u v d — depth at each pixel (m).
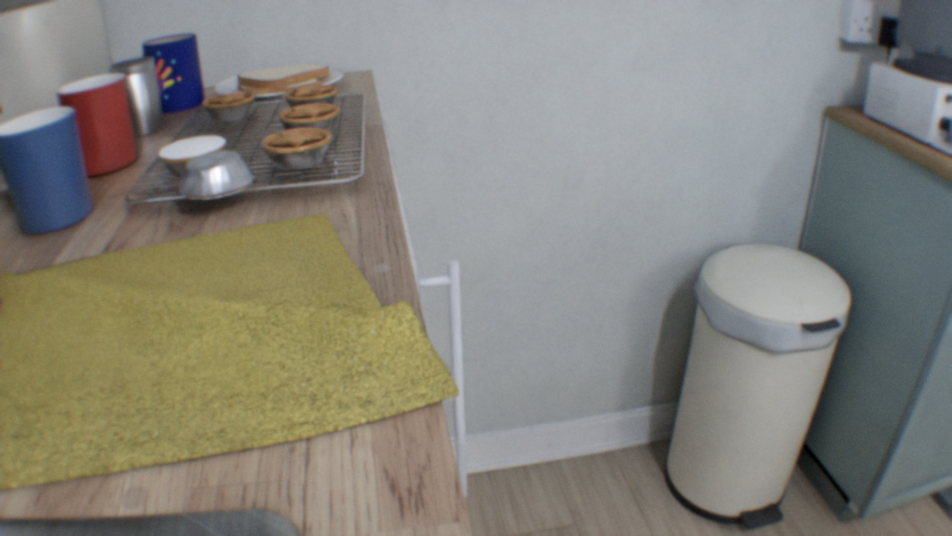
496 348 1.355
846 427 1.243
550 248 1.266
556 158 1.180
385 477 0.279
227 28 0.966
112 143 0.633
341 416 0.310
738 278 1.145
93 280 0.394
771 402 1.143
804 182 1.306
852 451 1.223
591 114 1.152
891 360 1.100
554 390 1.440
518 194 1.200
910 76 1.003
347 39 1.013
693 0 1.081
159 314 0.373
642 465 1.483
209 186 0.510
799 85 1.196
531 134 1.149
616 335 1.399
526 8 1.042
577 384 1.444
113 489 0.266
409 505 0.265
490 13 1.036
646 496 1.398
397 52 1.039
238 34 0.974
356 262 0.455
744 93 1.184
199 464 0.283
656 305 1.382
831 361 1.288
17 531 0.232
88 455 0.279
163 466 0.281
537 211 1.224
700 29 1.109
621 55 1.108
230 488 0.271
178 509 0.258
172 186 0.554
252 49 0.990
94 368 0.341
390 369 0.341
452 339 0.702
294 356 0.350
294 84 0.886
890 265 1.087
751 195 1.296
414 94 1.078
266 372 0.340
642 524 1.328
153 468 0.279
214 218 0.528
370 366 0.343
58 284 0.391
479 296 1.288
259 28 0.977
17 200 0.495
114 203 0.568
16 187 0.488
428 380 0.334
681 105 1.174
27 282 0.393
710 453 1.258
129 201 0.531
